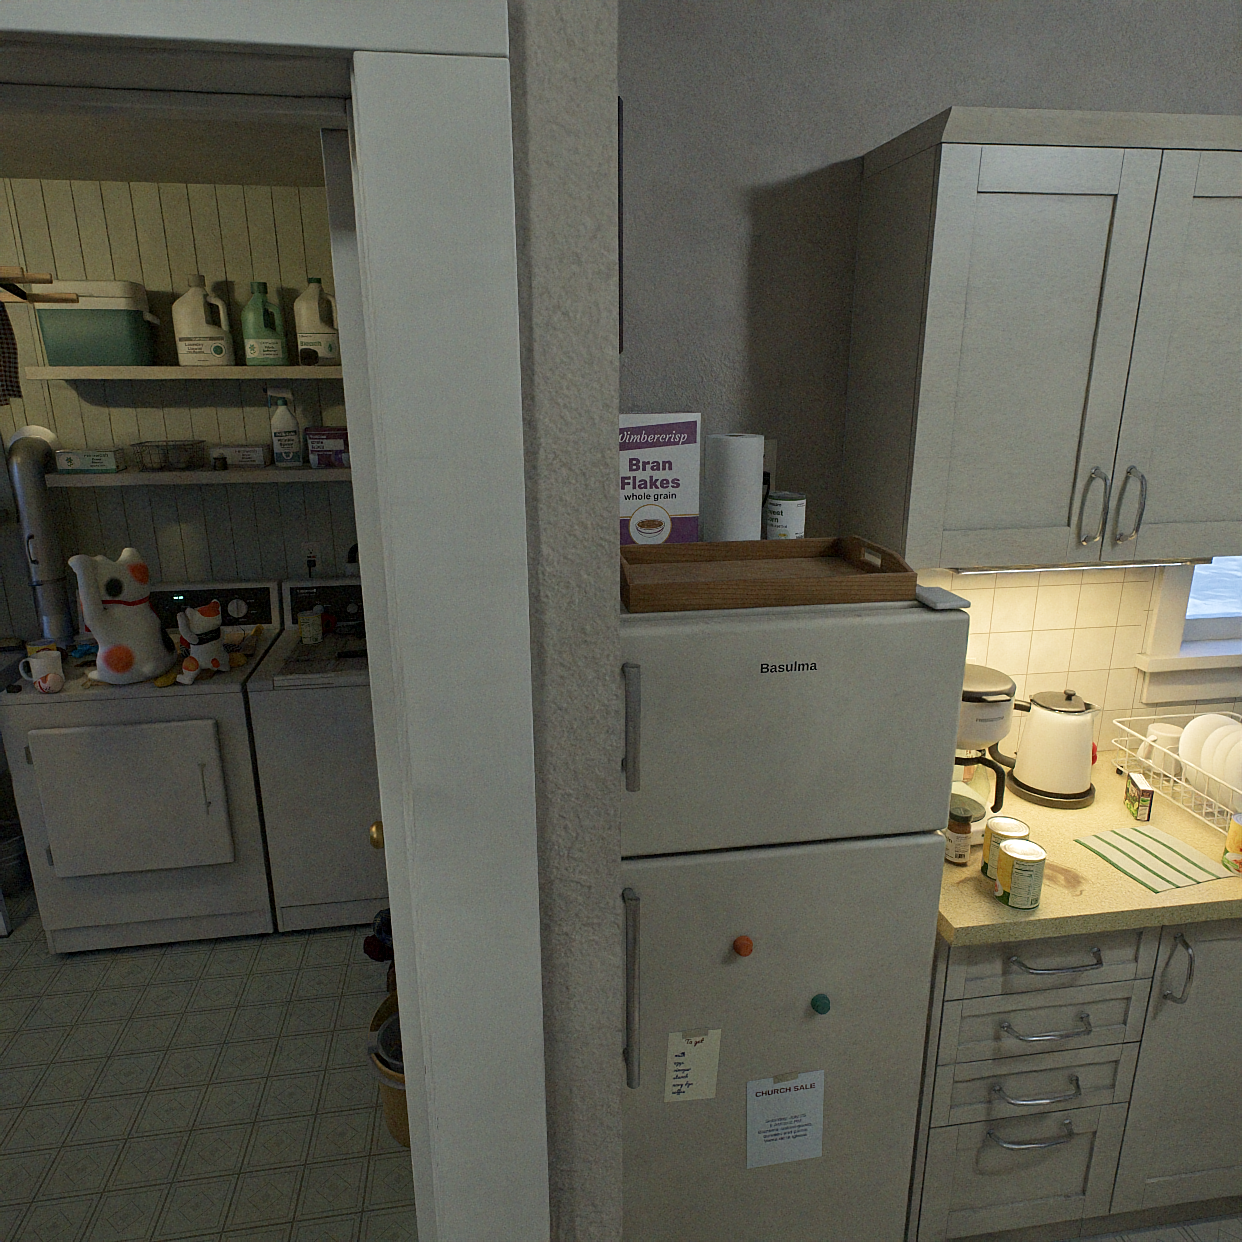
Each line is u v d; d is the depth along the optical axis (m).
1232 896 1.619
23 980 2.796
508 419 0.651
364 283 0.693
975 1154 1.754
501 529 0.673
